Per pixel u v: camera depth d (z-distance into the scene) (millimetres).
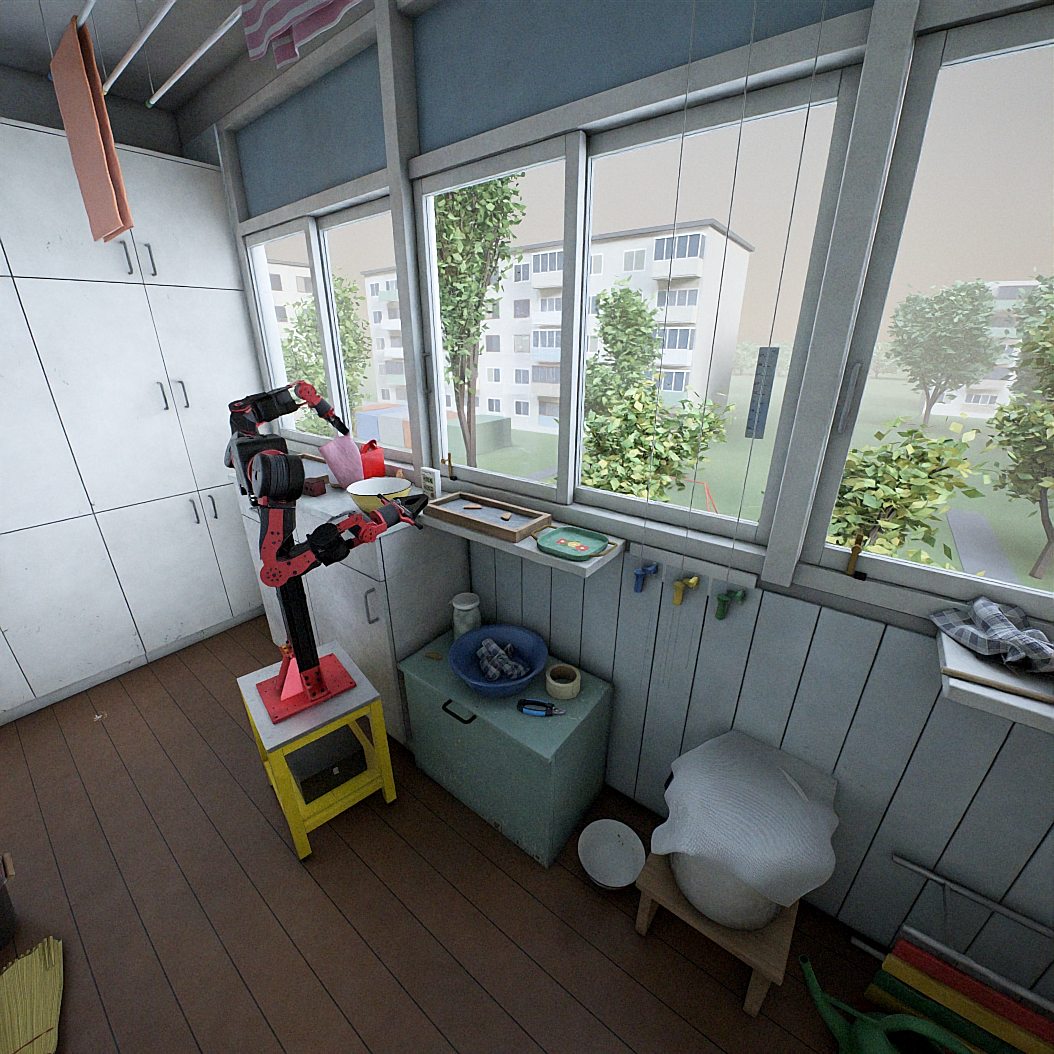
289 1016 1023
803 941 1162
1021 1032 797
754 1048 974
